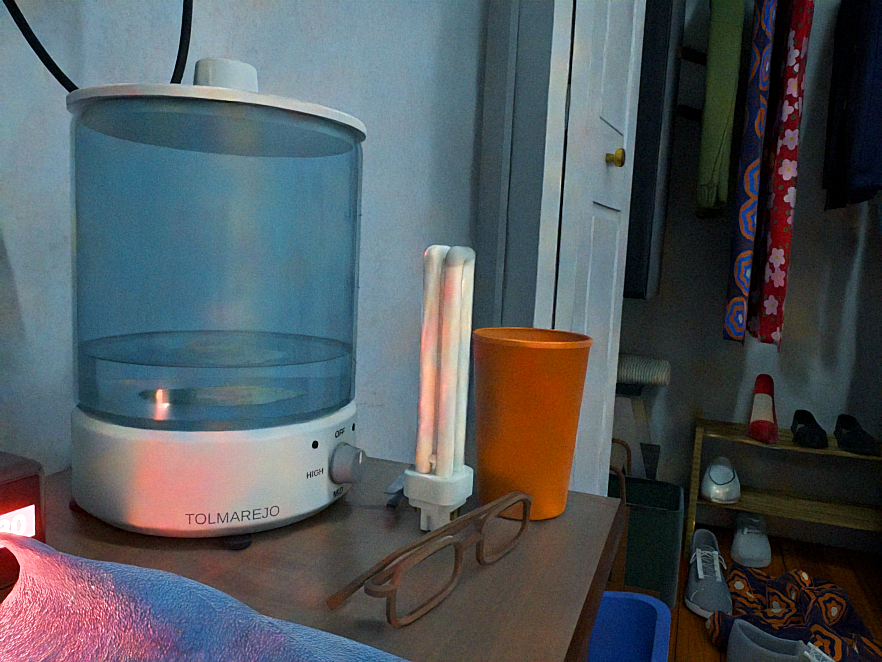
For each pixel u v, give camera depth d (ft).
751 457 6.613
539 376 1.286
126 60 1.830
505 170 4.544
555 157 3.581
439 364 1.269
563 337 1.473
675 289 6.725
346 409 1.349
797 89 4.794
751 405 6.571
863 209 6.092
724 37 4.795
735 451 6.661
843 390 6.278
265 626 0.782
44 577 0.864
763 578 5.236
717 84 4.856
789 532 6.510
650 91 4.907
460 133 4.271
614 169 4.132
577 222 3.565
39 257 1.640
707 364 6.681
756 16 4.890
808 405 6.394
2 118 1.526
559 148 3.571
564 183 3.582
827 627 4.380
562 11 3.500
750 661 4.096
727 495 5.816
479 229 4.735
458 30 4.088
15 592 0.897
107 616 0.804
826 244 6.221
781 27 5.415
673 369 6.800
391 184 3.412
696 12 6.434
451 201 4.225
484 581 1.088
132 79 1.854
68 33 1.662
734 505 5.890
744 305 5.000
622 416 5.812
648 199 4.968
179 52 1.497
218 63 1.254
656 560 5.008
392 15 3.264
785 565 5.918
